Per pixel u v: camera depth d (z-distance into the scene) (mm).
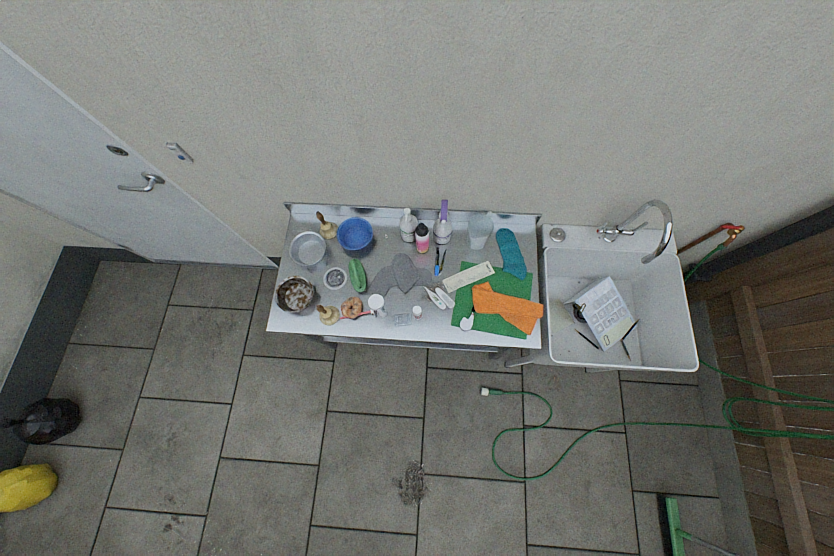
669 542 1754
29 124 1094
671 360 1390
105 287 2336
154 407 2079
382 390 2080
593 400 2034
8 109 1034
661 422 1987
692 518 1833
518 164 1103
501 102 872
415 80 827
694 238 1508
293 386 2099
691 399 2023
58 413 1921
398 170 1177
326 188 1318
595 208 1326
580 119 908
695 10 640
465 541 1825
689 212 1309
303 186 1315
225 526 1872
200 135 1071
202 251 2135
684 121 891
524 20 677
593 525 1834
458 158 1095
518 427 1996
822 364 1419
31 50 818
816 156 980
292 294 1385
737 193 1173
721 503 1849
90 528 1884
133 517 1896
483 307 1346
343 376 2111
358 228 1473
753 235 1447
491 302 1337
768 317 1657
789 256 1492
